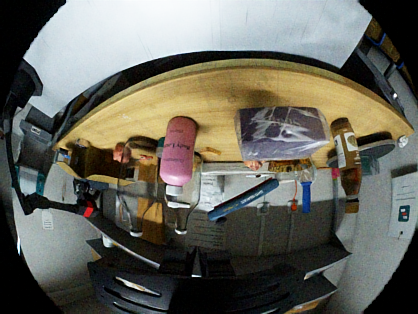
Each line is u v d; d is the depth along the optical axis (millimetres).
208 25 106
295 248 583
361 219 400
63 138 267
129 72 545
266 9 66
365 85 221
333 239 470
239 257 641
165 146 203
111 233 667
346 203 125
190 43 139
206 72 122
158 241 685
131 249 556
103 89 608
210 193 660
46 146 417
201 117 219
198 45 144
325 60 109
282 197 713
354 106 101
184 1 63
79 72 117
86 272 490
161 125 248
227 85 140
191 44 141
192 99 170
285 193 715
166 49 145
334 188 597
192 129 221
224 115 209
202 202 658
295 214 659
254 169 351
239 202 496
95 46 84
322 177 669
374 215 263
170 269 60
